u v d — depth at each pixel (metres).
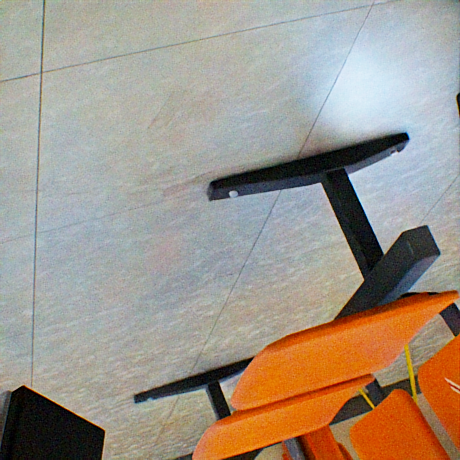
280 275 2.998
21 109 1.655
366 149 2.311
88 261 2.352
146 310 2.833
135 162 1.983
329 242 2.887
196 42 1.670
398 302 2.015
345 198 2.250
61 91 1.652
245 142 2.086
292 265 2.954
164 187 2.138
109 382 3.375
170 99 1.810
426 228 2.002
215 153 2.081
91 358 3.054
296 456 3.117
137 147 1.929
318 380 2.256
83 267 2.374
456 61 2.106
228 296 2.999
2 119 1.660
